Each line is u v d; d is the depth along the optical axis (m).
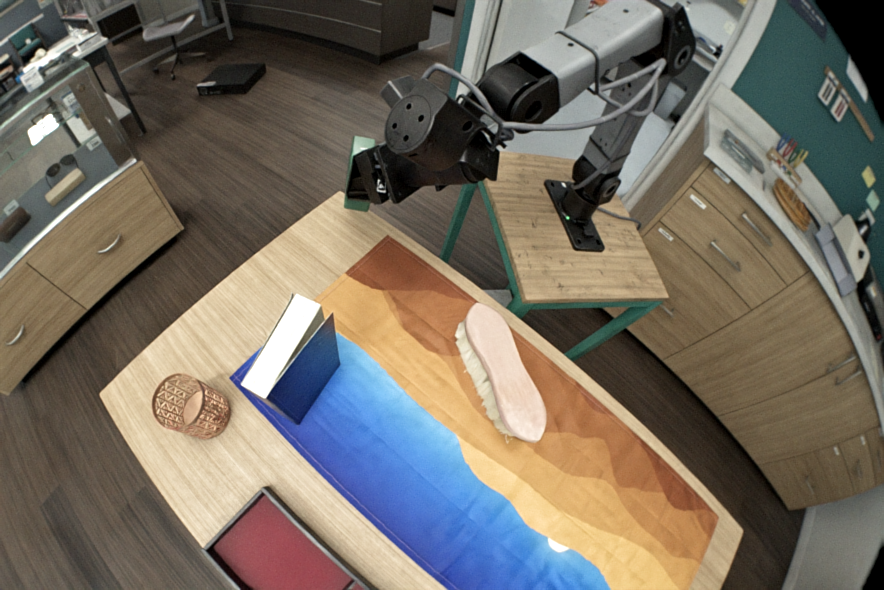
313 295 0.550
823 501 0.586
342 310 0.538
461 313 0.537
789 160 0.565
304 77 2.236
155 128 2.007
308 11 2.237
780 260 0.564
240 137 1.897
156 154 1.865
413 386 0.487
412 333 0.522
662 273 0.964
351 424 0.464
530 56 0.254
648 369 1.277
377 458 0.445
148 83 2.378
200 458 0.441
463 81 0.285
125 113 1.775
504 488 0.425
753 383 0.839
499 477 0.432
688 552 0.360
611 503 0.408
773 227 0.540
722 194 0.634
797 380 0.650
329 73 2.261
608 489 0.418
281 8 2.362
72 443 1.124
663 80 0.275
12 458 1.069
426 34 2.360
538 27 1.414
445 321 0.531
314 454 0.447
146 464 0.433
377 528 0.407
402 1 1.916
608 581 0.360
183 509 0.410
